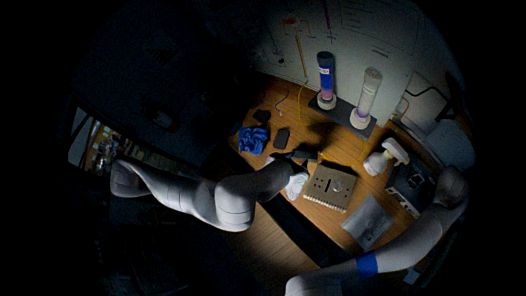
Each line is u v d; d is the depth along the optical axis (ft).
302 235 3.692
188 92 4.069
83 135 3.719
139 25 1.389
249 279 3.485
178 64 3.202
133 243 4.315
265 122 2.238
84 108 1.197
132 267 2.221
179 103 4.058
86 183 1.771
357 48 0.713
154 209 5.141
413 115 0.859
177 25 2.269
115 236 2.980
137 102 2.859
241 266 3.830
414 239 0.203
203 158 6.340
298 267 1.651
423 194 0.711
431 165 0.813
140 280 1.972
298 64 1.481
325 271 0.413
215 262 4.186
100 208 2.416
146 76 2.650
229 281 3.623
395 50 0.430
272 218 2.220
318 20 0.722
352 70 0.961
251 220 0.699
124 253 2.514
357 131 1.220
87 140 5.255
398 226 0.902
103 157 9.808
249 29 1.261
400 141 1.277
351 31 0.610
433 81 0.354
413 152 1.110
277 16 0.930
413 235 0.223
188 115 4.590
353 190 1.391
